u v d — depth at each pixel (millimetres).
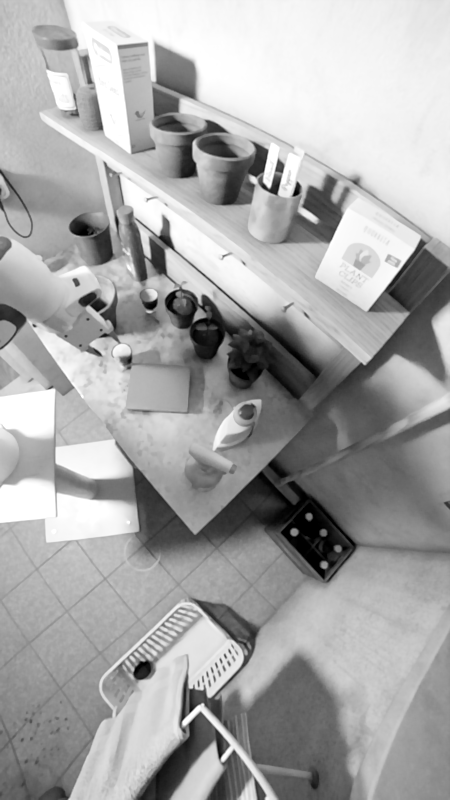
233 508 1464
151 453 687
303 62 303
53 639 1135
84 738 994
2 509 645
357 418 708
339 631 818
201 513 645
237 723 464
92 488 1335
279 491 1341
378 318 374
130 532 1362
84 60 517
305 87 322
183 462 686
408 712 447
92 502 1397
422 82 244
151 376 733
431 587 668
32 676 1060
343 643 754
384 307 384
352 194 355
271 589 1324
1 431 686
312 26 275
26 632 1130
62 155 724
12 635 1116
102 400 726
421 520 741
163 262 887
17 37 500
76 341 561
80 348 586
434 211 316
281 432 736
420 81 245
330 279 376
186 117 415
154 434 706
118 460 1492
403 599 718
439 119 252
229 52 354
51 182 763
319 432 891
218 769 335
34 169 699
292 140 390
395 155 306
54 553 1292
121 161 475
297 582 1345
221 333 762
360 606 847
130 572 1301
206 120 433
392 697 500
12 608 1163
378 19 241
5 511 644
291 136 386
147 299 786
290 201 348
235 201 445
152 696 480
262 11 298
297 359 750
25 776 943
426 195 311
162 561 1336
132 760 350
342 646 746
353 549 1213
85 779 401
